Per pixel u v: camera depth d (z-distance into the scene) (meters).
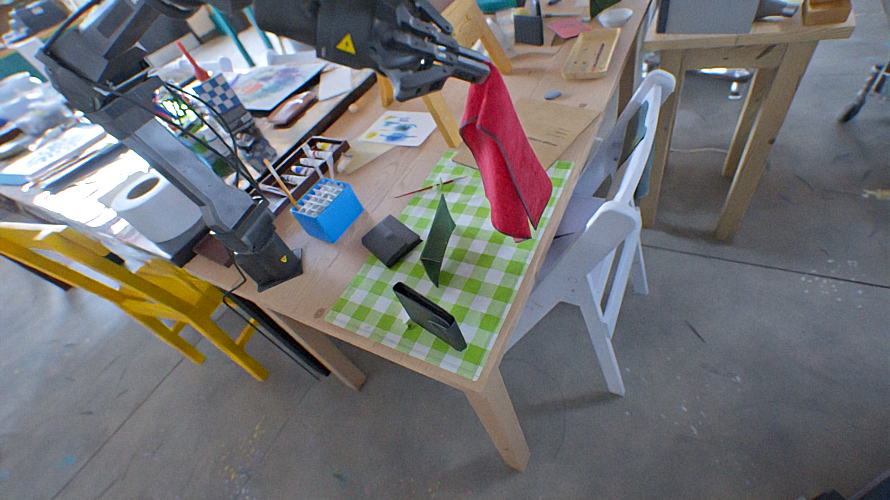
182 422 1.478
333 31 0.339
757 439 0.985
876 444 0.924
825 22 0.834
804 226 1.339
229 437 1.383
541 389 1.210
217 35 6.116
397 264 0.702
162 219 0.883
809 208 1.380
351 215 0.808
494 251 0.662
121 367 1.762
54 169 1.416
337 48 0.350
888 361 1.025
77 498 1.384
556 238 1.017
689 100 1.965
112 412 1.602
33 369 1.913
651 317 1.268
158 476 1.356
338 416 1.328
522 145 0.472
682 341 1.192
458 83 1.124
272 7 0.328
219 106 1.199
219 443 1.378
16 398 1.808
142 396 1.616
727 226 1.335
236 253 0.710
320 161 0.994
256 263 0.718
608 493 0.991
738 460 0.967
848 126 1.582
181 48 1.093
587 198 1.087
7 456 1.595
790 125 1.669
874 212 1.308
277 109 1.228
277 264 0.729
